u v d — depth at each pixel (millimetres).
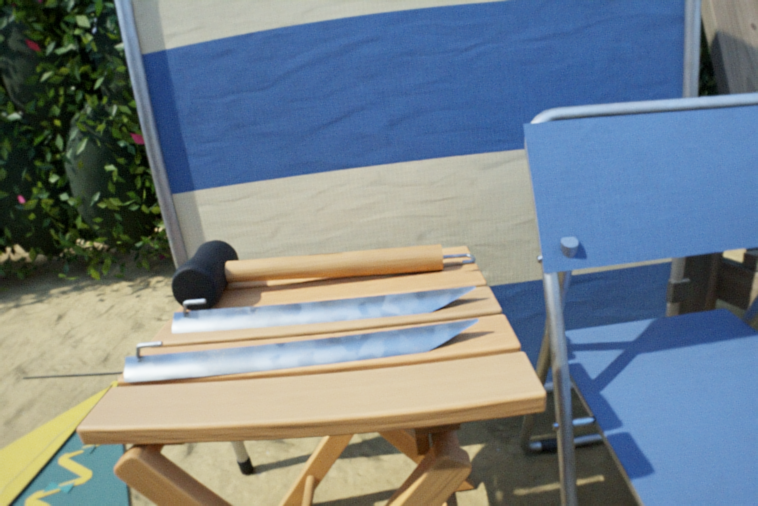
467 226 635
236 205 625
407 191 620
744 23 738
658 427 396
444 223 634
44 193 1540
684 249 430
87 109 1580
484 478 712
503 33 554
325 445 632
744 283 730
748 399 406
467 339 360
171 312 1513
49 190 1846
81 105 1748
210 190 619
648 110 450
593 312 685
